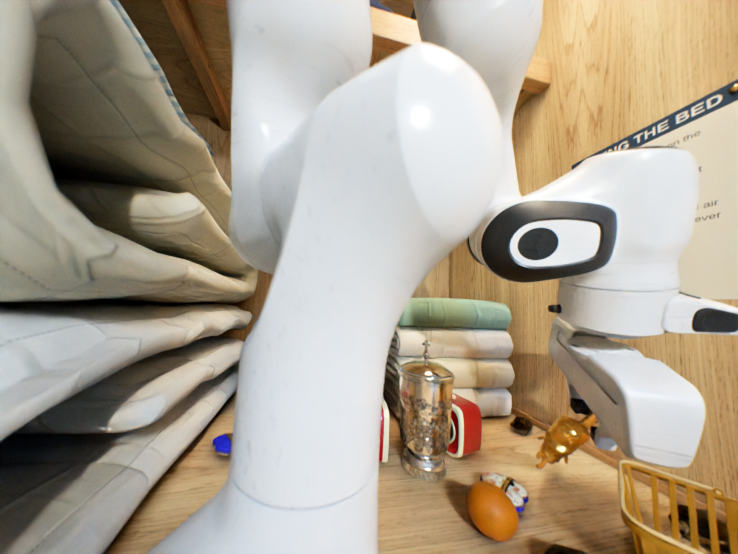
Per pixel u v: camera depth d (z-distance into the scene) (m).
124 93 0.193
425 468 0.353
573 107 0.515
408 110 0.087
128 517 0.226
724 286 0.313
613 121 0.444
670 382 0.203
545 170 0.568
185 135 0.256
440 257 0.129
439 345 0.536
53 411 0.234
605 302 0.236
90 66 0.166
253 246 0.195
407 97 0.087
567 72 0.533
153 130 0.230
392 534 0.261
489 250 0.261
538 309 0.561
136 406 0.250
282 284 0.127
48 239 0.135
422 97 0.087
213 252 0.426
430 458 0.361
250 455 0.135
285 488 0.127
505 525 0.246
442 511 0.295
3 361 0.134
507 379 0.561
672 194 0.199
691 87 0.353
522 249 0.239
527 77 0.556
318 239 0.115
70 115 0.197
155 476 0.268
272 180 0.146
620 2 0.446
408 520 0.280
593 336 0.304
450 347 0.541
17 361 0.139
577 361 0.298
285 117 0.183
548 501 0.321
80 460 0.256
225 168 0.792
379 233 0.107
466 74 0.094
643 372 0.217
